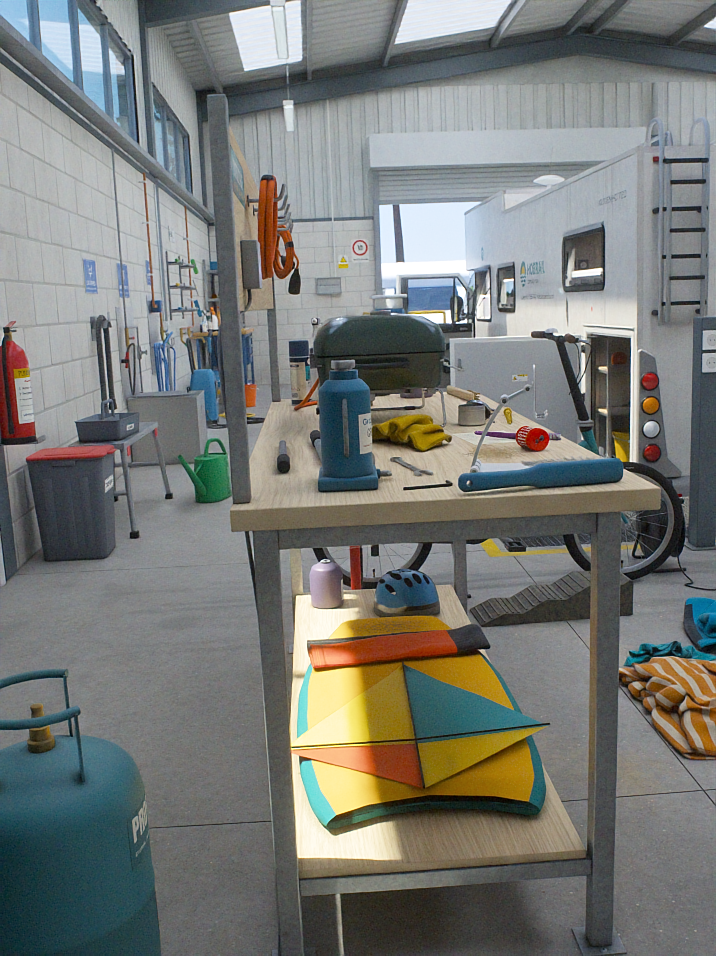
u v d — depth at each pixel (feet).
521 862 5.317
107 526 14.765
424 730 6.509
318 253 45.497
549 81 44.756
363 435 5.010
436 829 5.604
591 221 19.825
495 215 29.850
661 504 12.803
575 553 12.271
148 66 28.776
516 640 10.472
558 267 22.665
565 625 10.878
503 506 4.755
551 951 5.415
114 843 4.554
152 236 28.363
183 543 15.478
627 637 10.404
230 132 4.913
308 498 4.879
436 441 6.314
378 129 44.777
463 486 4.765
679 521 12.266
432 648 7.885
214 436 28.390
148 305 26.988
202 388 31.075
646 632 10.530
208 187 44.807
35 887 4.361
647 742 7.936
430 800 5.769
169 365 30.482
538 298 24.817
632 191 17.218
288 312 45.935
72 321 18.314
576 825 6.730
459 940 5.553
